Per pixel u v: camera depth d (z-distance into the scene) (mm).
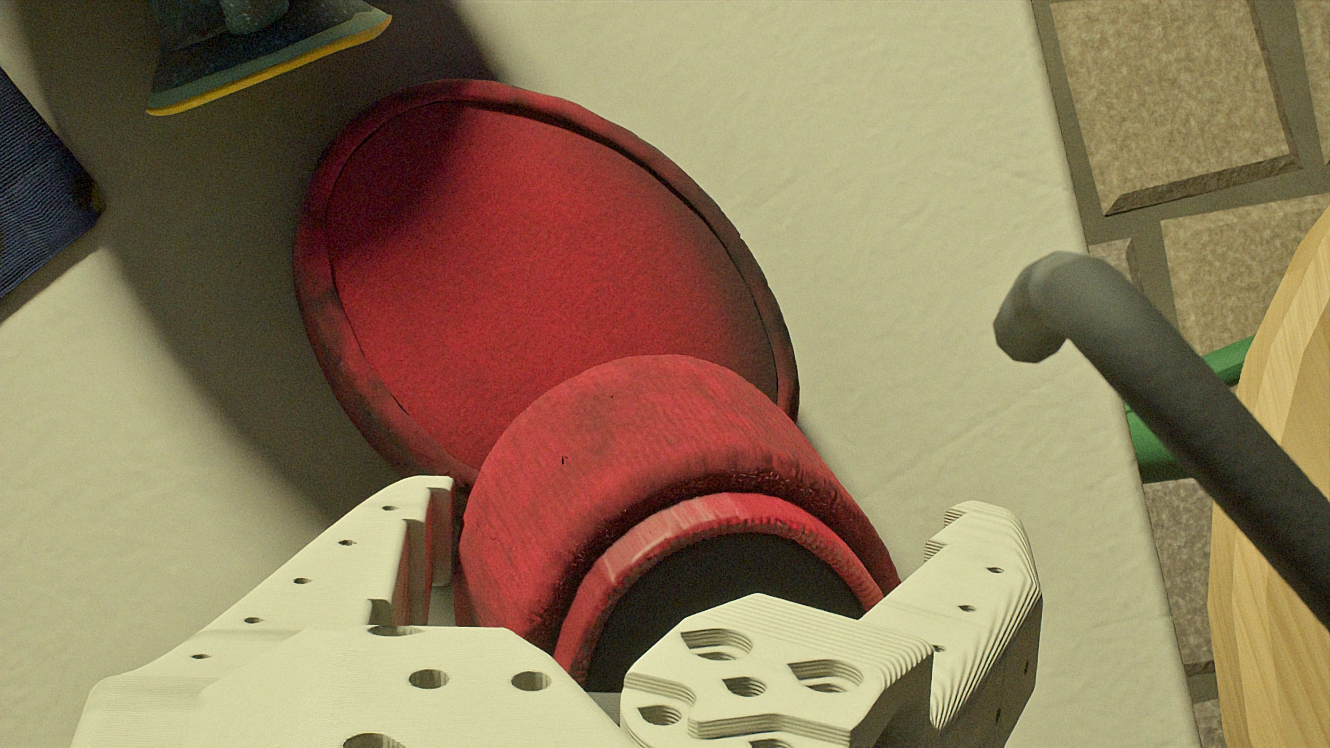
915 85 340
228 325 322
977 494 335
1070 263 122
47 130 320
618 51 334
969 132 341
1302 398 654
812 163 337
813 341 334
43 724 312
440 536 294
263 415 321
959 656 256
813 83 338
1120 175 1132
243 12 295
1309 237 678
